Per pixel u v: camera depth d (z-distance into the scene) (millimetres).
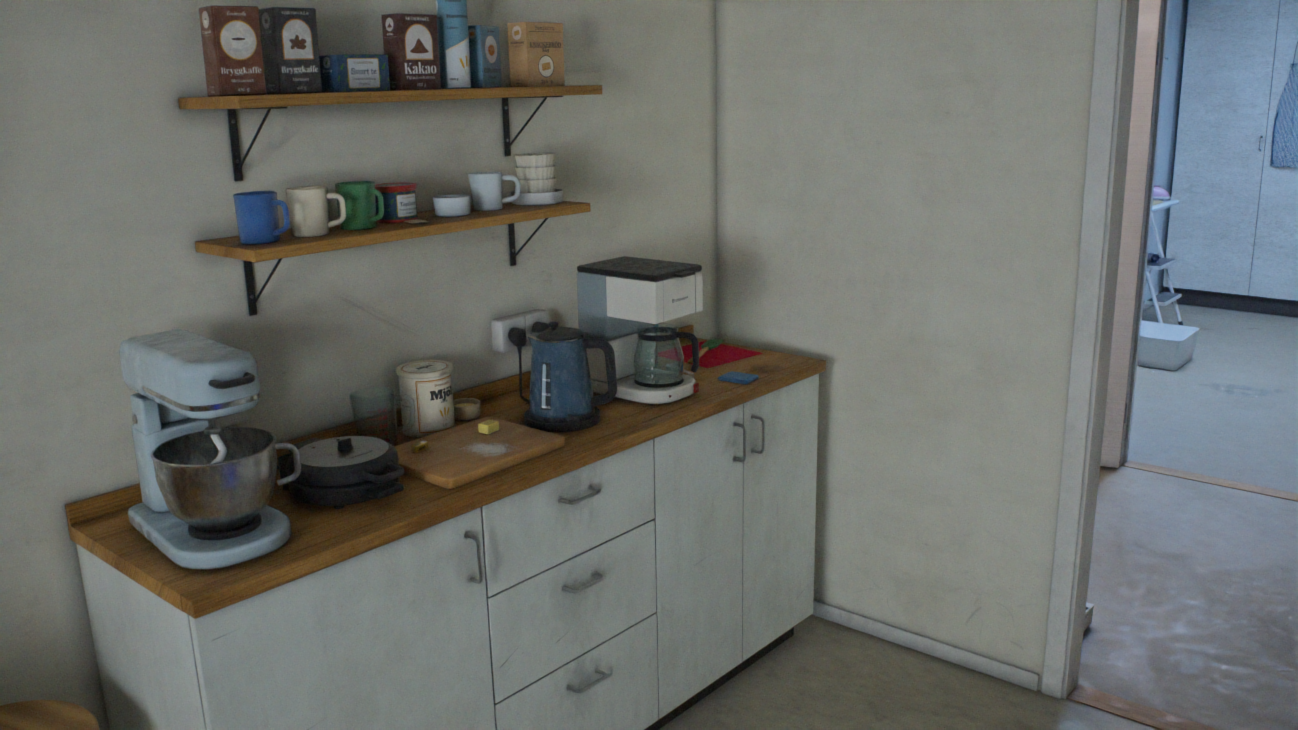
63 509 2011
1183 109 7691
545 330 2545
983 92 2775
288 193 2129
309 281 2345
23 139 1860
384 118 2427
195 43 2069
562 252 2924
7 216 1860
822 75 3073
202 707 1785
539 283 2876
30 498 1962
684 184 3275
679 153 3235
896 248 3033
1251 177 7489
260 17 2083
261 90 2048
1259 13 7239
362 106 2378
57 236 1930
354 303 2442
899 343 3089
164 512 1969
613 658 2583
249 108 2081
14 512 1943
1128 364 4568
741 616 2992
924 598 3208
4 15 1805
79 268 1969
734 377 2884
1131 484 4520
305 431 2395
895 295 3066
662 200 3208
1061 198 2699
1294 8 7094
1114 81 2545
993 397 2932
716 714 2948
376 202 2338
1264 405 5543
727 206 3389
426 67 2339
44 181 1898
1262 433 5112
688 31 3181
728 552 2892
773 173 3251
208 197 2139
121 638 1968
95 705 2113
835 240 3158
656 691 2739
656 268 2676
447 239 2618
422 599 2096
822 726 2880
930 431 3081
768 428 2949
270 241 2070
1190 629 3321
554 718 2451
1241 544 3911
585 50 2873
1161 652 3194
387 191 2315
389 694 2068
